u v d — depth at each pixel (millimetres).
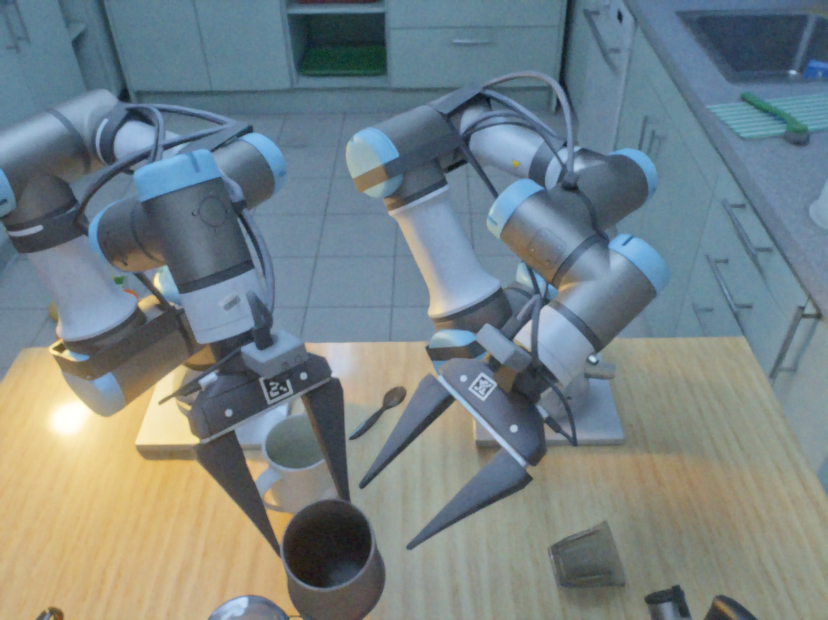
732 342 1102
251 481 593
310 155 3438
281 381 538
